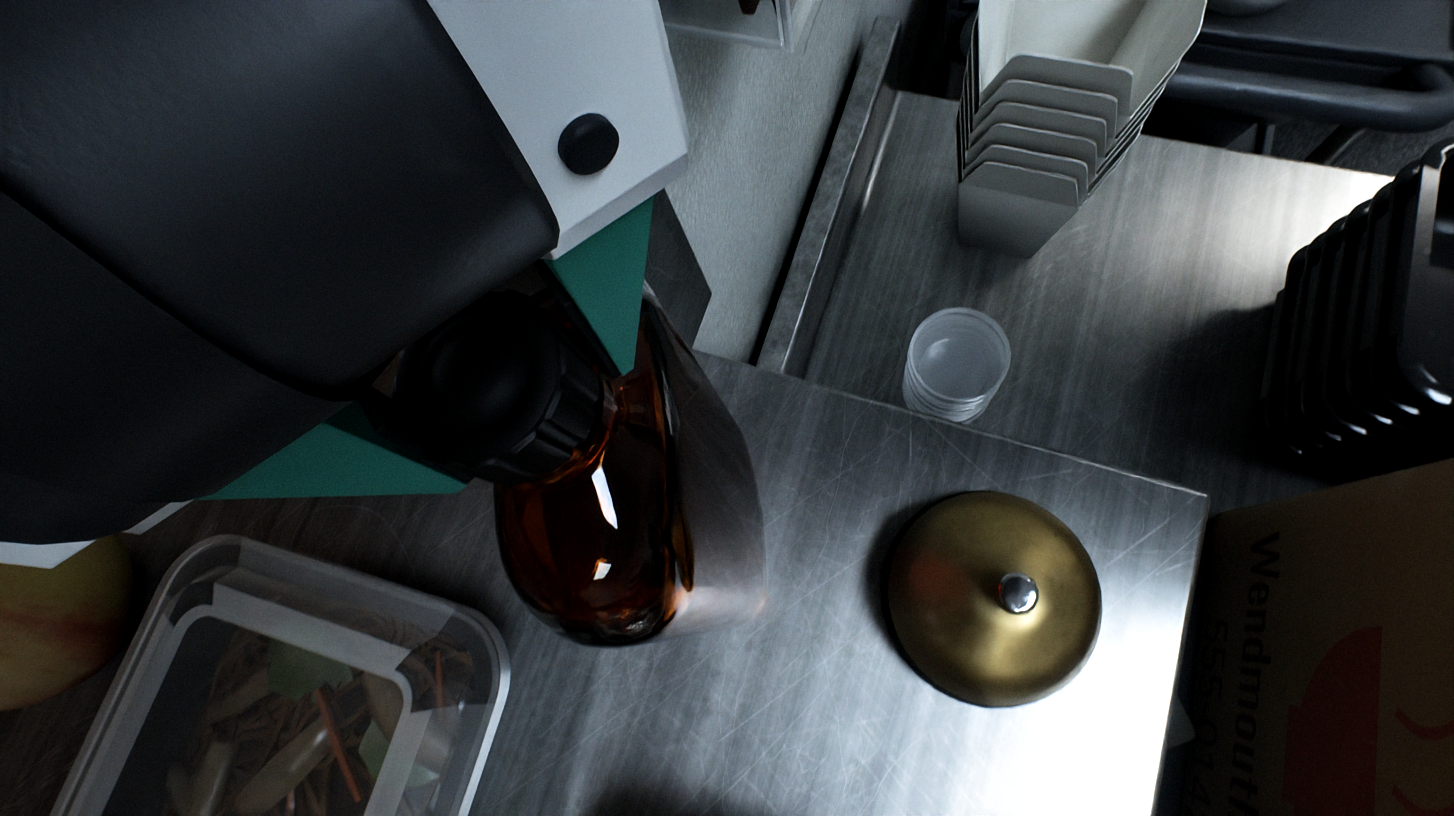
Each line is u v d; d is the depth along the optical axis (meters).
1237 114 0.820
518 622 0.318
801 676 0.295
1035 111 0.377
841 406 0.325
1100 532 0.294
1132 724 0.273
